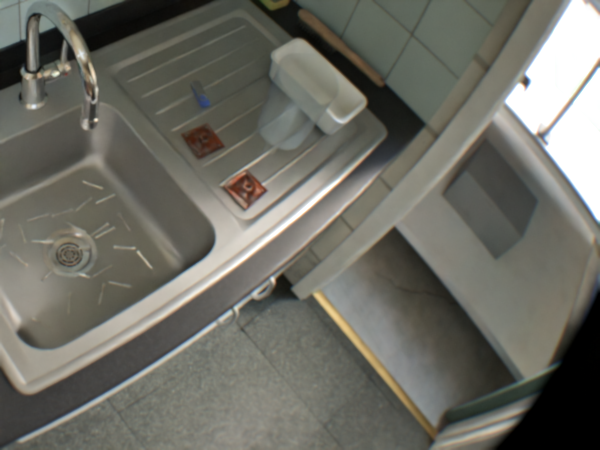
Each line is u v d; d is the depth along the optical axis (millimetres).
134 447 1212
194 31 1096
